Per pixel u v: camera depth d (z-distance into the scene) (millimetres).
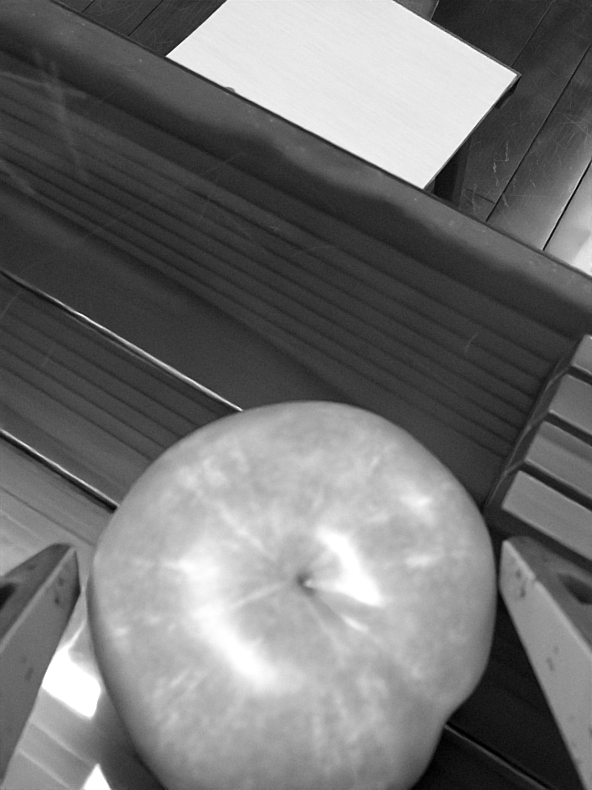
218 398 195
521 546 122
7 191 217
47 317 202
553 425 180
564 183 1358
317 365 200
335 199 221
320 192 222
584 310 211
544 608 106
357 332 205
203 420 193
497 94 562
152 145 226
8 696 94
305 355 201
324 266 212
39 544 178
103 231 213
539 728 168
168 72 237
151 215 216
